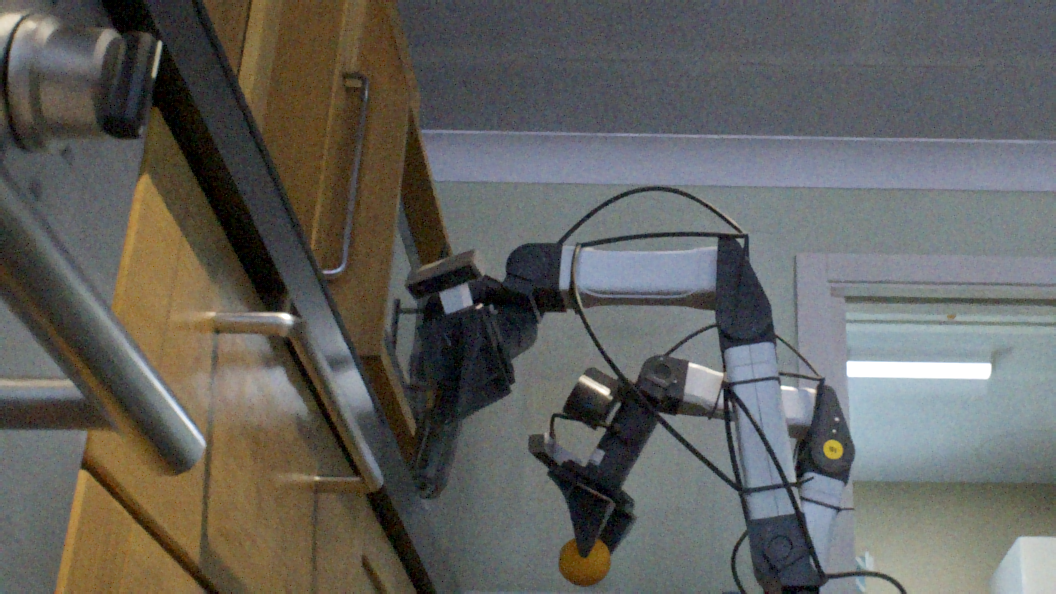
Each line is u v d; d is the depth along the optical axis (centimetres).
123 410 42.3
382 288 210.1
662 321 339.7
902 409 501.6
